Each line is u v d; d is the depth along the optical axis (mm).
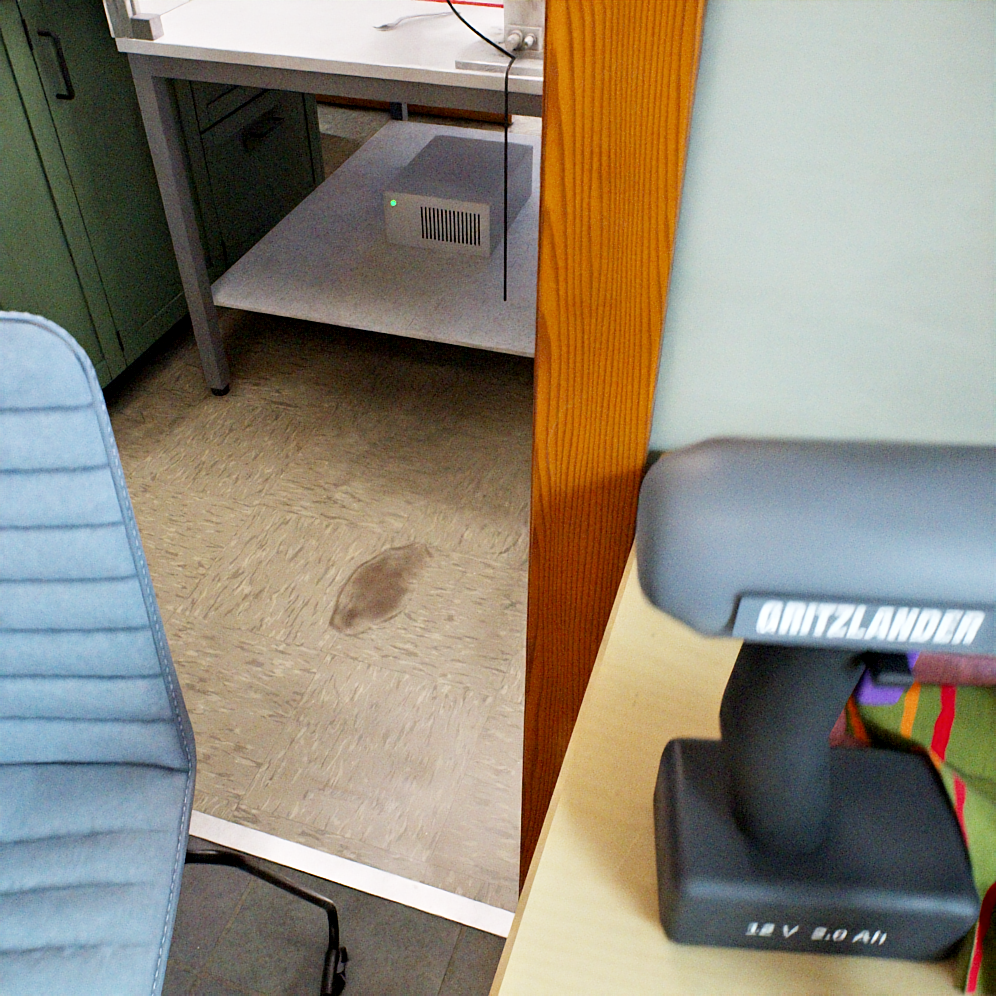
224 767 1483
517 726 1540
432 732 1531
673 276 556
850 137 478
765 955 383
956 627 256
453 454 2069
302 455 2066
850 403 572
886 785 384
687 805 378
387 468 2033
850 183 492
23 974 734
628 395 598
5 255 1737
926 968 379
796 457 263
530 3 1540
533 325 2026
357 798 1442
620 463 634
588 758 452
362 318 2048
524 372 2308
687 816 374
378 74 1618
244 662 1639
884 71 455
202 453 2072
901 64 451
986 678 455
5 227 1731
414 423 2153
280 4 1886
